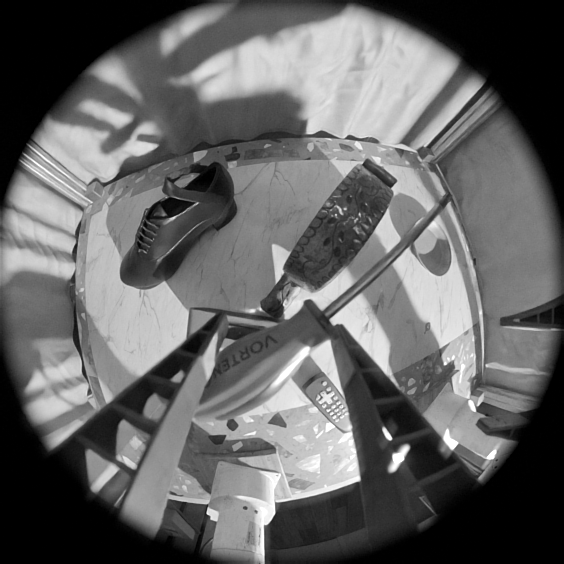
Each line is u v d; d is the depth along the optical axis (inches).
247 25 3.55
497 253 11.16
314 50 5.78
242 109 10.30
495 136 6.37
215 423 10.39
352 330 12.06
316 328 3.03
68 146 5.93
